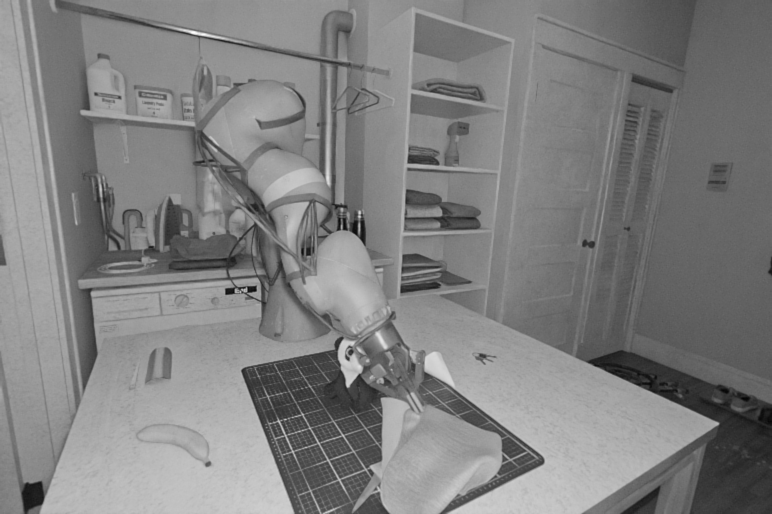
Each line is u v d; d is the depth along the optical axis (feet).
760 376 8.010
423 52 7.263
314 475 2.099
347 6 7.423
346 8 7.421
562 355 3.786
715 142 8.425
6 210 3.411
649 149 8.983
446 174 8.218
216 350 3.547
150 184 6.427
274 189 2.389
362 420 2.597
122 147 6.141
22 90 3.335
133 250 6.074
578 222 8.162
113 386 2.885
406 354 2.299
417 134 7.665
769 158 7.687
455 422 2.615
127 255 5.702
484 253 7.443
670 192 9.239
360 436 2.435
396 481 2.066
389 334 2.300
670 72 8.536
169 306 4.900
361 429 2.503
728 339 8.437
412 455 2.230
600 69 7.465
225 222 7.125
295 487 2.012
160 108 5.686
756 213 7.906
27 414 3.818
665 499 2.947
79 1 5.554
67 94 4.523
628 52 7.680
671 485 2.917
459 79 7.769
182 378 3.040
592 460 2.333
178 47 6.237
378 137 6.670
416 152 6.282
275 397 2.820
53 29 4.138
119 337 3.727
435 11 7.331
